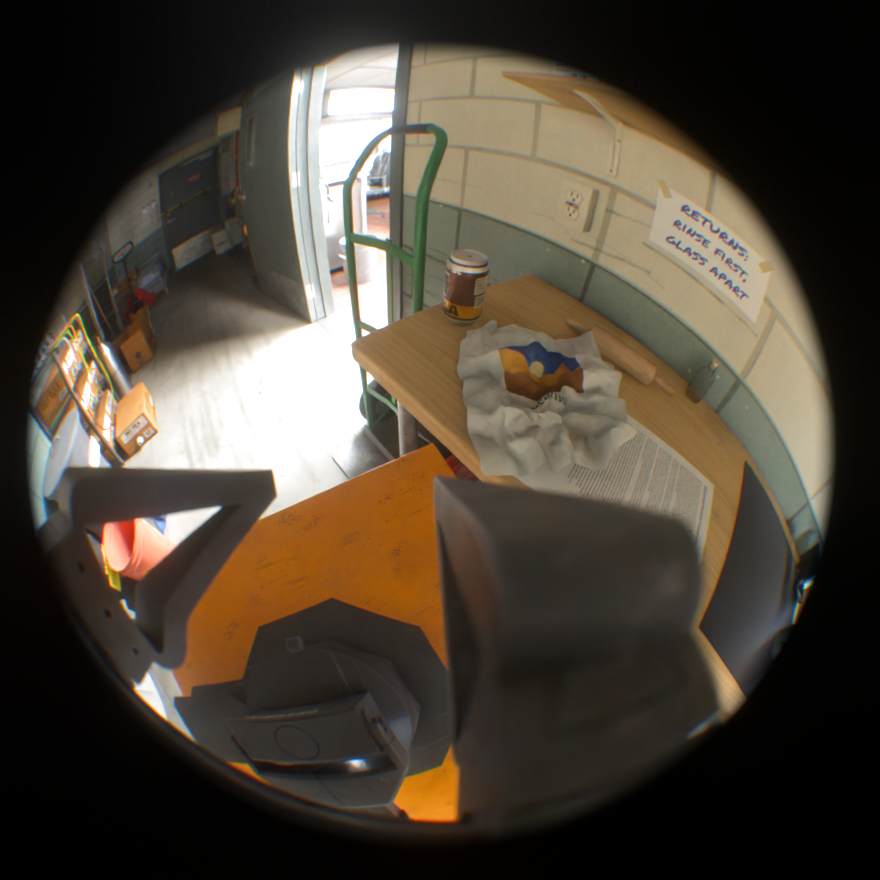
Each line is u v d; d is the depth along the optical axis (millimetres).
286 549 293
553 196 484
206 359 1772
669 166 210
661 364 505
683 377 498
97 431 960
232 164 1619
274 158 1000
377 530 313
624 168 304
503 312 538
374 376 465
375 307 2095
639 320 521
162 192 1645
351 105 1980
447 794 143
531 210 550
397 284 1091
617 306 546
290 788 64
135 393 1329
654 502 333
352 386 1643
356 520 317
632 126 183
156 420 1455
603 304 571
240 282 2447
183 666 190
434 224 791
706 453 385
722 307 334
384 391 1345
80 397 797
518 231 617
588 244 508
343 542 303
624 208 383
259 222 1550
